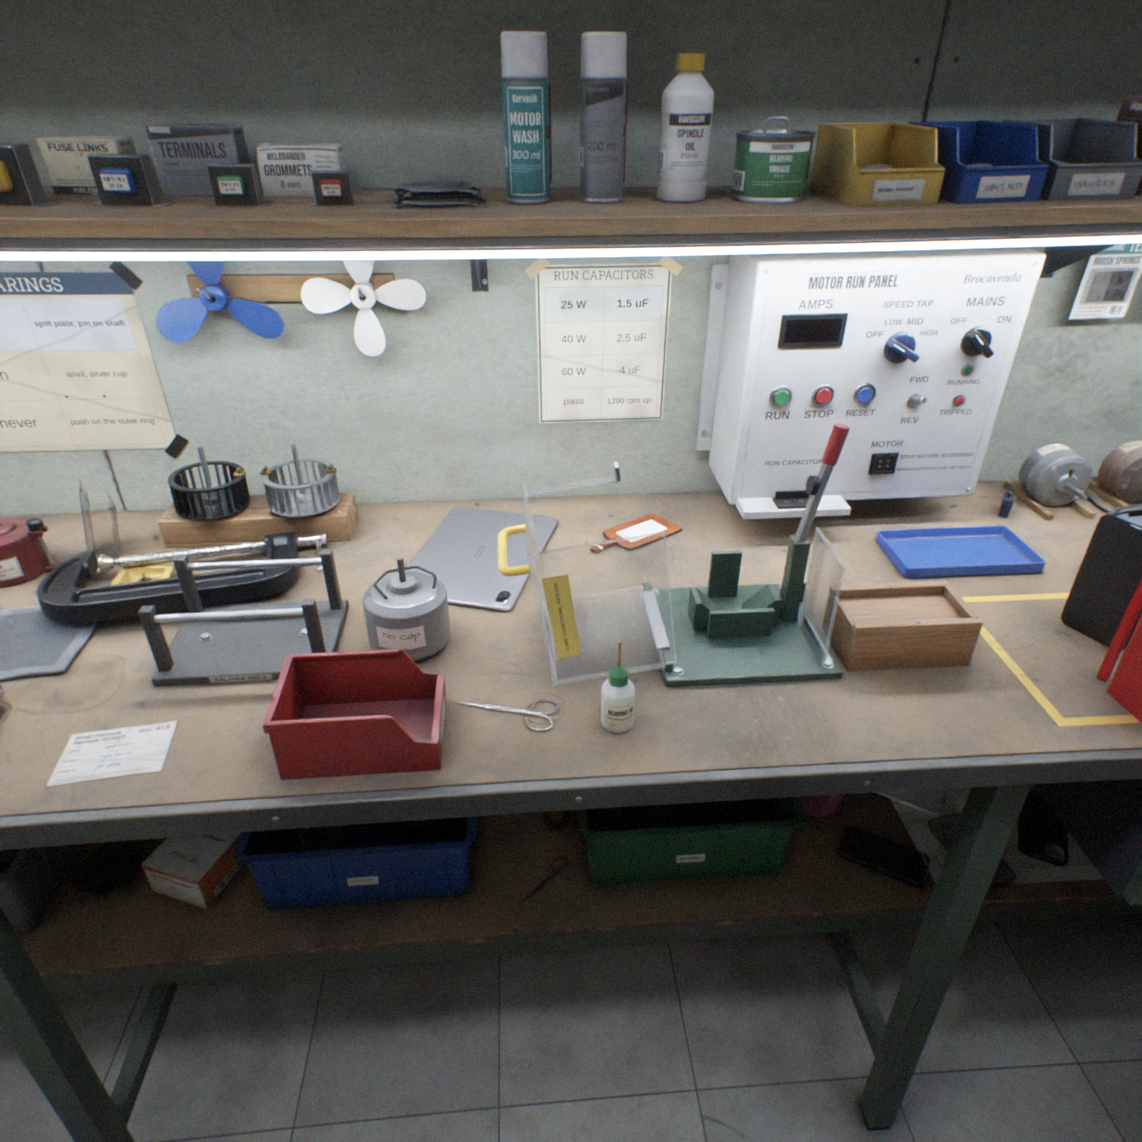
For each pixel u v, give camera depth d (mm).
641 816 1431
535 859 1461
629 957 1571
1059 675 966
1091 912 1466
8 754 856
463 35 1016
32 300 1139
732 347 1171
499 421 1286
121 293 1142
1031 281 1081
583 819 1348
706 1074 1394
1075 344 1296
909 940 1605
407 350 1215
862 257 1057
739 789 834
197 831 803
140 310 1157
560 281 1178
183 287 1145
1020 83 1096
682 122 945
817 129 1103
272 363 1210
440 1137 1315
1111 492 1347
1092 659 992
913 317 1093
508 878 1427
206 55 1008
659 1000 1500
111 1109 1162
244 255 906
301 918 1363
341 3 991
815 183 1075
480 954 1395
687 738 873
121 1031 1460
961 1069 1406
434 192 975
